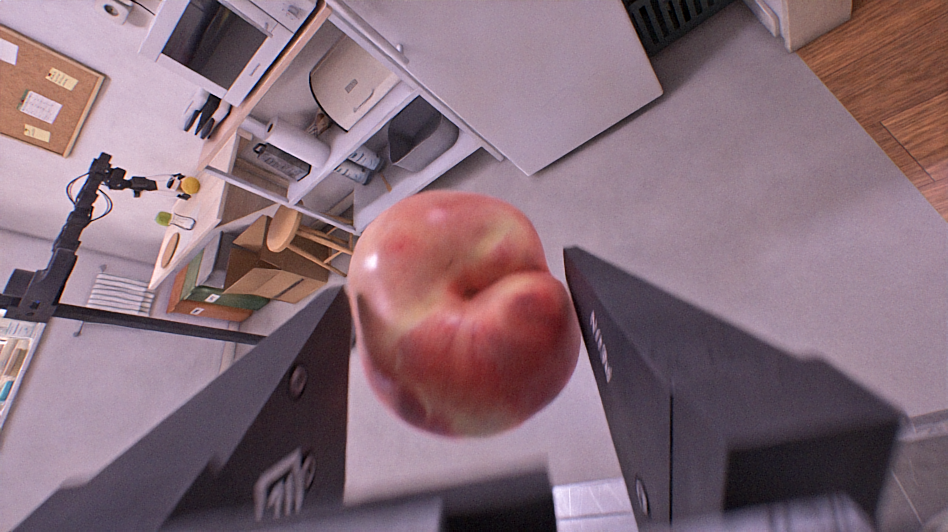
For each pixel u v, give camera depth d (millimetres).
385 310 123
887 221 887
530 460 1236
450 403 116
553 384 126
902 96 941
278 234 1938
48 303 1223
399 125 1931
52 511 59
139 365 2492
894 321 831
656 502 82
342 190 2400
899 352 812
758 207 1059
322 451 100
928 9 962
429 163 1811
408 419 125
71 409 2184
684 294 1106
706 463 58
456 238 128
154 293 2684
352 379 1938
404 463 1557
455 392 115
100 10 1372
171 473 62
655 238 1209
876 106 966
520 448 1270
